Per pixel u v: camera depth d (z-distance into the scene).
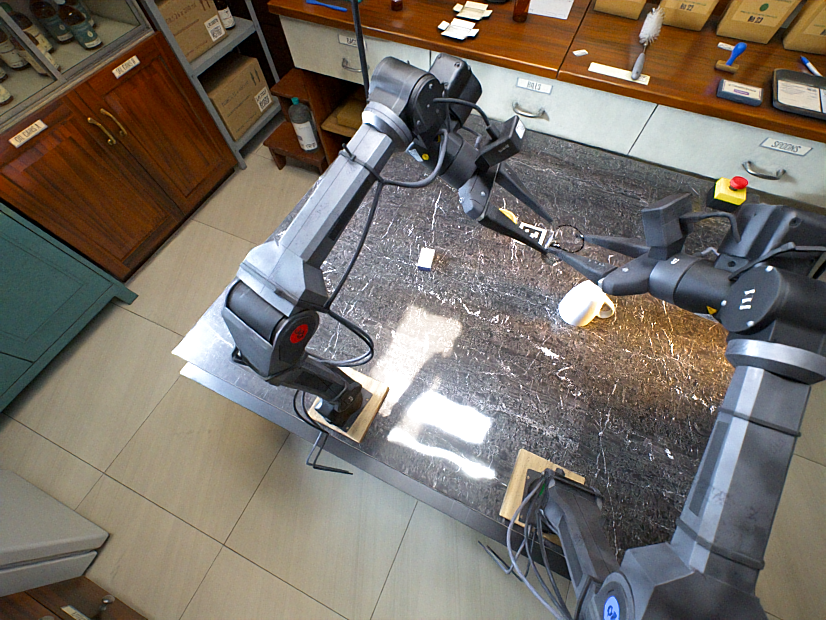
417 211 1.002
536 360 0.795
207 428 1.456
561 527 0.463
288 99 2.006
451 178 0.442
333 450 0.712
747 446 0.243
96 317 1.696
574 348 0.808
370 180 0.351
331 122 1.696
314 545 1.267
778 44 1.097
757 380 0.249
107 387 1.538
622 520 0.651
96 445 1.428
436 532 1.284
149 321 1.685
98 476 1.375
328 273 0.906
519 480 0.667
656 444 0.712
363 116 0.347
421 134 0.373
